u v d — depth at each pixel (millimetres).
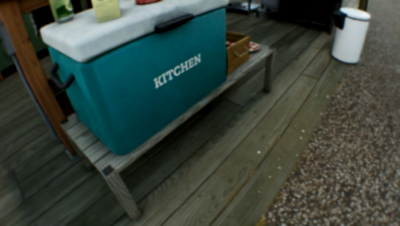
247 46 1063
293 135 1095
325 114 1205
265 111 1260
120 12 557
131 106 610
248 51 1089
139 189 905
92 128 707
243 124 1187
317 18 2223
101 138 685
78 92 591
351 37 1546
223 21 790
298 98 1338
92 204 847
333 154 974
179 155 1046
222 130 1161
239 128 1165
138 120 651
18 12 629
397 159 889
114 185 637
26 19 1927
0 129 1276
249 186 888
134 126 647
